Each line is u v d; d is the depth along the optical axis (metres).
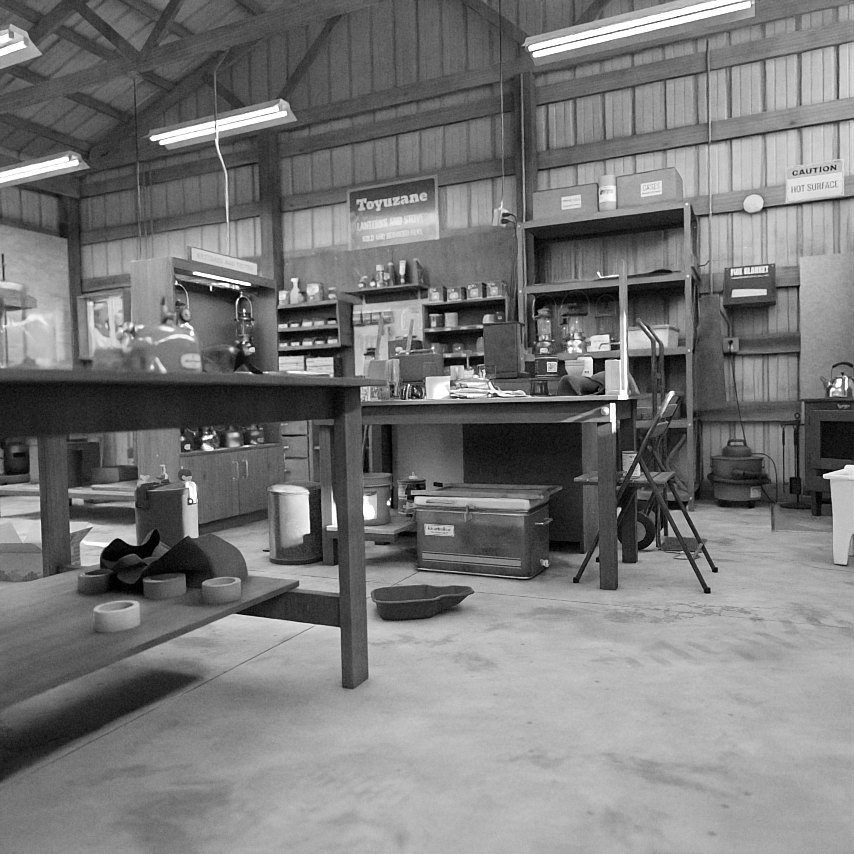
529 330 5.794
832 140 5.004
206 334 4.906
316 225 6.819
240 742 1.698
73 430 1.236
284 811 1.405
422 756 1.609
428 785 1.487
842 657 2.141
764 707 1.815
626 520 3.418
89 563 3.715
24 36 3.993
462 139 6.160
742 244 5.269
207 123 5.285
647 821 1.342
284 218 6.971
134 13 6.341
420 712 1.836
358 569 2.023
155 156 7.471
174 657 2.286
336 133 6.642
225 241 7.291
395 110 6.439
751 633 2.375
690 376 4.846
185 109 7.440
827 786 1.445
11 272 7.406
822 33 4.967
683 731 1.696
